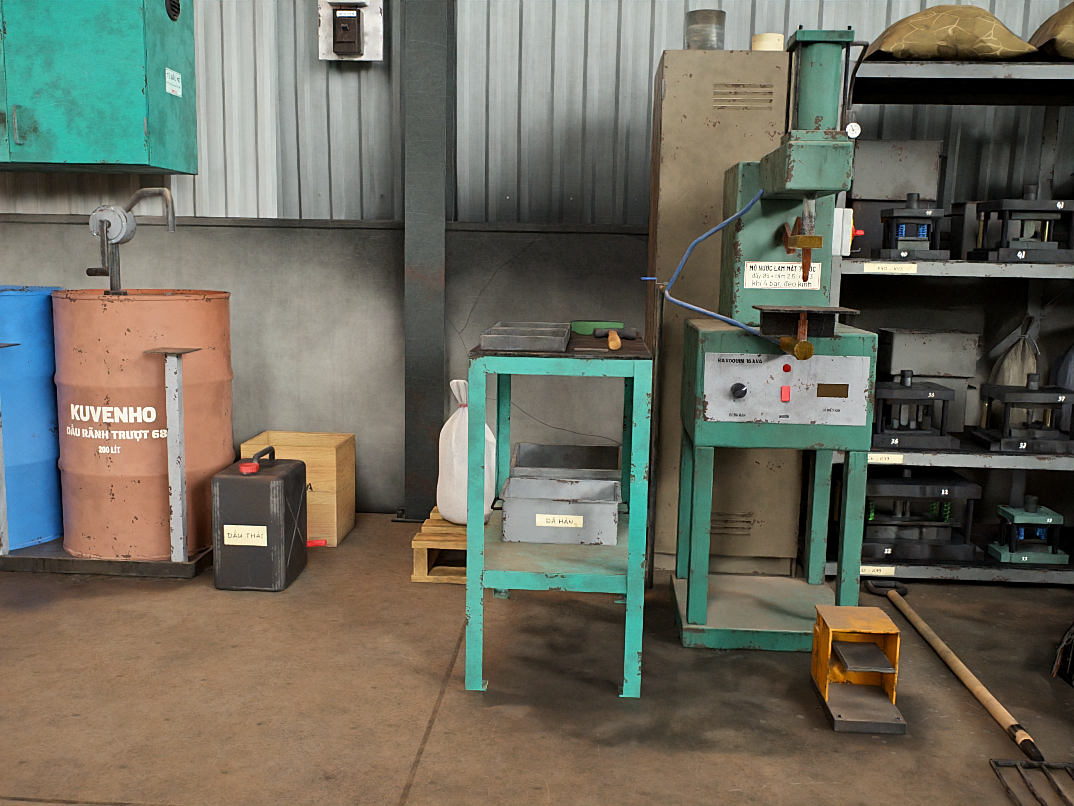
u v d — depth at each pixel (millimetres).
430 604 2980
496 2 3786
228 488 3012
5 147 3324
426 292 3744
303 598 3010
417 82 3637
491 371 2295
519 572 2359
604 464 3547
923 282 3741
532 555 2484
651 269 3403
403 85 3861
